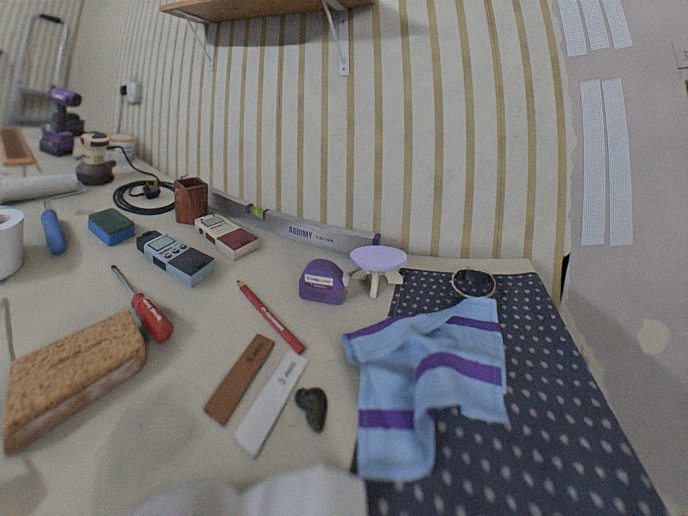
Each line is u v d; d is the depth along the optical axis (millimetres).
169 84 818
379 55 543
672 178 194
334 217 458
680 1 262
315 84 585
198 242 352
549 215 284
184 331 156
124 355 99
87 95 1200
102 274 200
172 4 643
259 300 227
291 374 124
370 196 447
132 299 170
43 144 519
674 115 224
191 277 237
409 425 75
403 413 85
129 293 186
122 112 933
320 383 117
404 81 503
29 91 1139
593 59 338
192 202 428
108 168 510
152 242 289
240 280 269
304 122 565
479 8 479
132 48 1025
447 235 354
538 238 276
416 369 116
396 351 147
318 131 544
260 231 433
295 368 131
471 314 178
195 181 501
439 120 447
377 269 266
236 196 570
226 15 691
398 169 446
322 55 601
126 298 177
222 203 502
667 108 234
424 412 81
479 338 142
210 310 197
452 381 96
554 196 294
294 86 606
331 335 177
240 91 670
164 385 93
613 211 229
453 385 93
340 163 499
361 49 565
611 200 238
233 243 346
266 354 144
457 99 445
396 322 182
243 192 566
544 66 385
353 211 448
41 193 307
